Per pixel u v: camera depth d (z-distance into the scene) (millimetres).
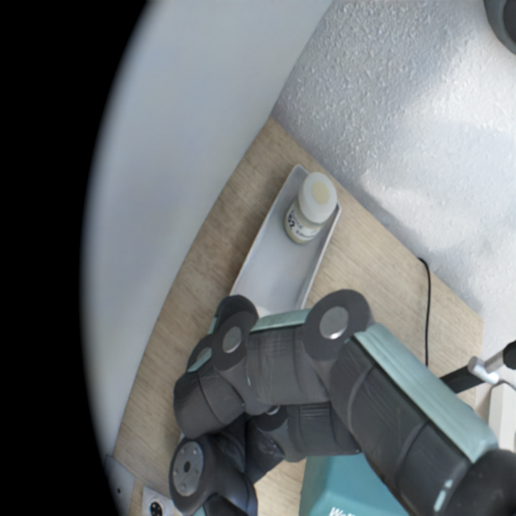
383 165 403
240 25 100
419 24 298
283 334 102
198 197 183
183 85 80
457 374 269
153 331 185
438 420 85
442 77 332
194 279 225
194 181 155
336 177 416
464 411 89
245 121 213
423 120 364
